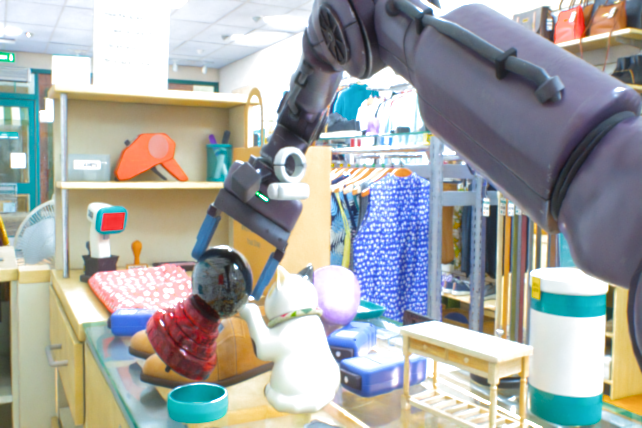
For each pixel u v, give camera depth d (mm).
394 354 898
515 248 2797
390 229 2845
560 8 4403
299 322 793
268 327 809
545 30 4425
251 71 10199
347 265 3087
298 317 795
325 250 1494
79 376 1237
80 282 1653
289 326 792
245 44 9401
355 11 435
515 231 2791
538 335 770
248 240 1584
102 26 1803
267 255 1484
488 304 4924
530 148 313
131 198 1927
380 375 836
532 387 783
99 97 1775
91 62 10669
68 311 1398
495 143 338
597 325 746
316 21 511
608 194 286
